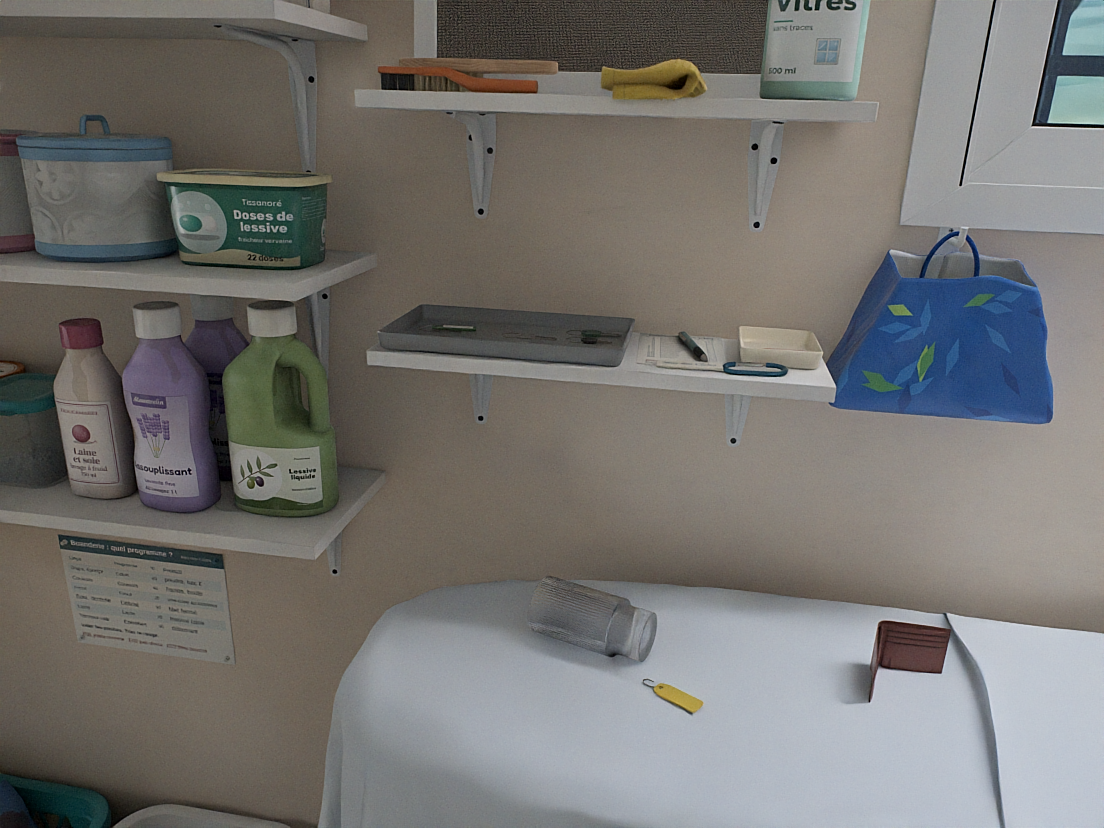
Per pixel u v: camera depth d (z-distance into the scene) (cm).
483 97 85.9
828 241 101.9
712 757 83.1
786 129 98.7
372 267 111.5
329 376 120.0
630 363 95.4
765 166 98.9
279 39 99.9
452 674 93.3
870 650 100.9
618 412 113.9
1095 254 97.1
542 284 110.0
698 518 116.8
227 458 116.4
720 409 111.2
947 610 114.6
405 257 112.2
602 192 104.8
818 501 112.8
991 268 97.0
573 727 86.3
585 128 102.7
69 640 145.7
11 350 128.4
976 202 97.0
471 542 124.7
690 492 115.8
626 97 81.6
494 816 79.5
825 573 116.0
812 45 80.9
